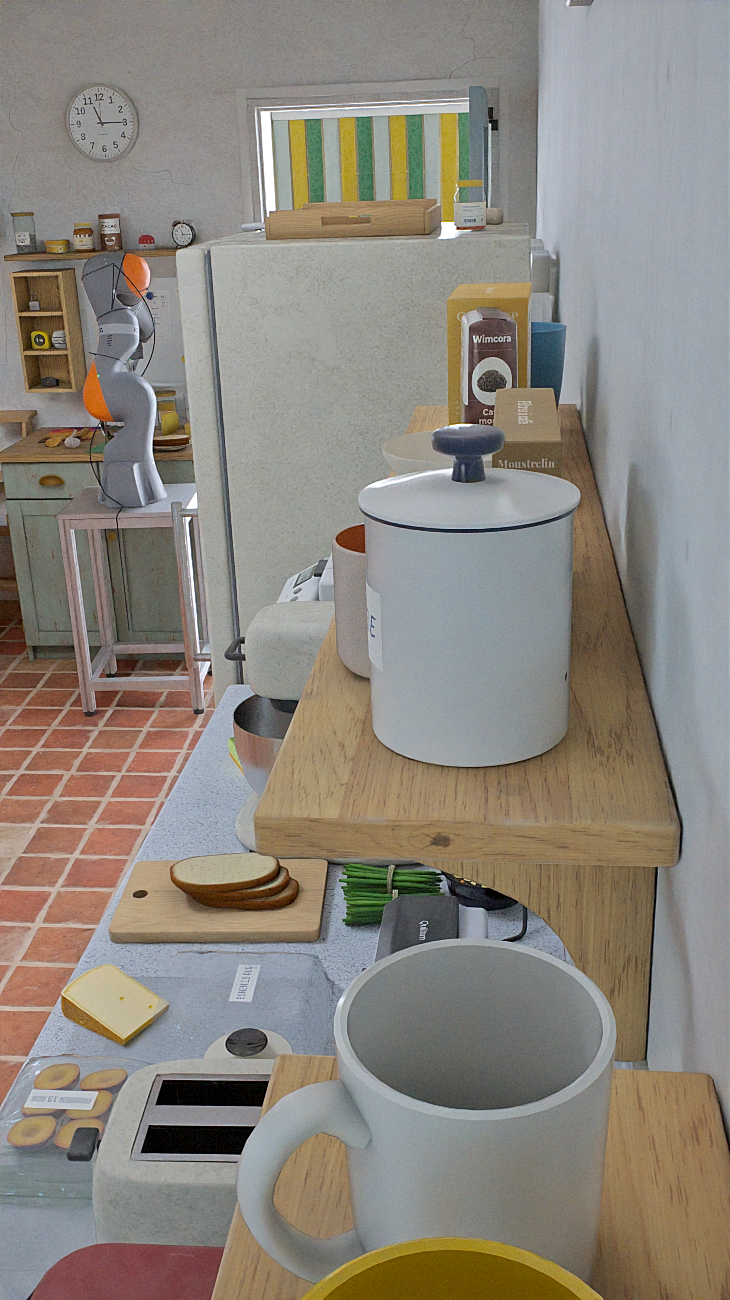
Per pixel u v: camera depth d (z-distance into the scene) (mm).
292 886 1697
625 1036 707
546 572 601
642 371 769
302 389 2238
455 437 603
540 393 847
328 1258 366
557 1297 280
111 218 4758
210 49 4620
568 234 1841
